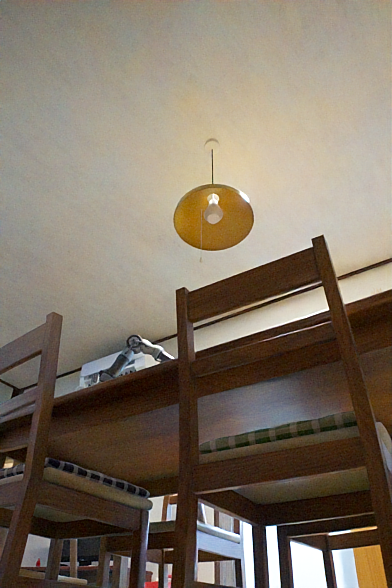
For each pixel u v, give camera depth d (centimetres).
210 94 223.8
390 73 211.5
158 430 141.7
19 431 139.2
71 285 347.9
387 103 224.7
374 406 125.4
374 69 210.3
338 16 191.1
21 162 256.9
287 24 194.9
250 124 237.1
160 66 212.3
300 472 73.4
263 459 78.0
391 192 271.8
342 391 117.8
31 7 188.9
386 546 58.7
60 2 187.4
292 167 258.6
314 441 78.0
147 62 210.6
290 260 95.5
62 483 98.6
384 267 319.9
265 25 195.6
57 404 126.8
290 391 118.2
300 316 337.3
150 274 336.1
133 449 156.3
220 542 149.2
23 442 134.9
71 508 98.2
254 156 252.9
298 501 105.7
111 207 284.0
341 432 76.4
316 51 204.6
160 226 296.6
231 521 285.9
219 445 88.8
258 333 99.4
